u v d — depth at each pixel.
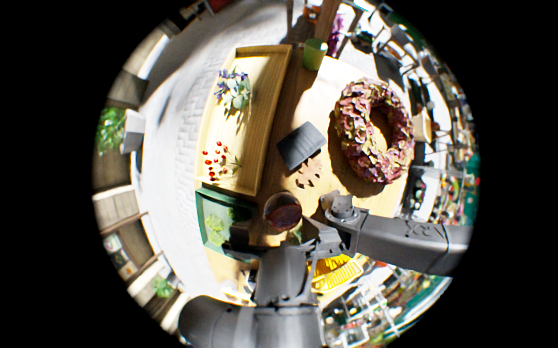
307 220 0.165
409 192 1.012
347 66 0.195
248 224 0.127
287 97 0.220
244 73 0.190
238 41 0.760
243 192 0.219
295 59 0.199
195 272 1.477
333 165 0.243
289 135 0.227
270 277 0.065
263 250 0.112
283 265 0.076
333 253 0.107
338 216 0.138
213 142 0.232
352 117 0.179
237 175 0.243
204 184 0.255
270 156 0.242
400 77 0.752
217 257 0.300
